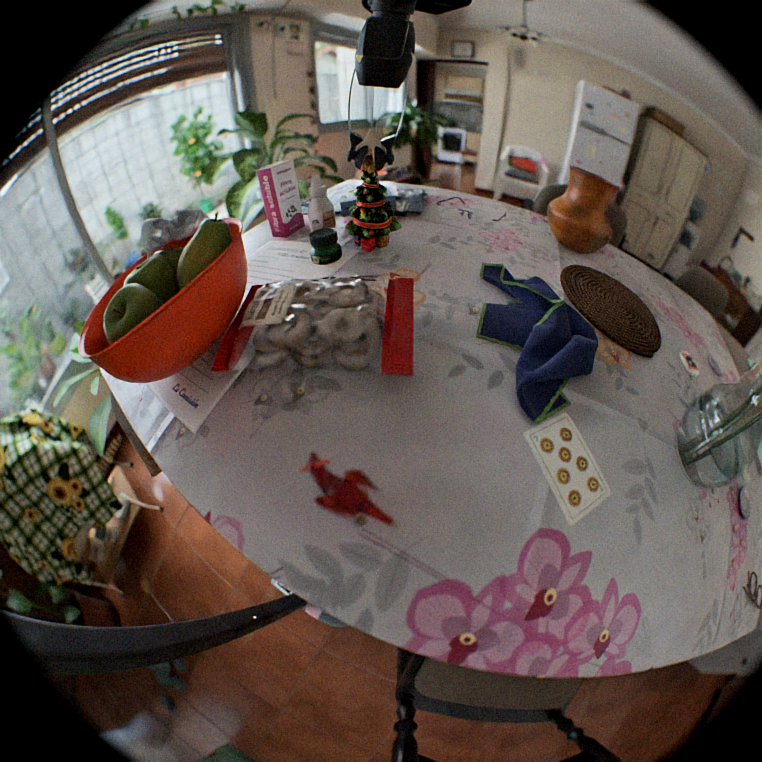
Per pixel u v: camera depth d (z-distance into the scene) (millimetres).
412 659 317
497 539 172
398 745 123
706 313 397
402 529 178
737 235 860
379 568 161
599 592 134
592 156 1516
